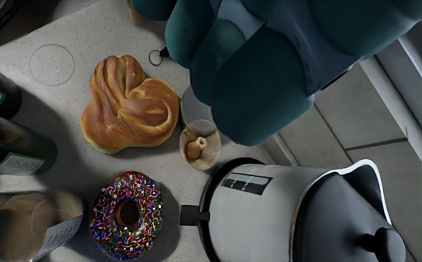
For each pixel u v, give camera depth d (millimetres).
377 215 160
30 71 290
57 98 295
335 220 143
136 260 288
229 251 232
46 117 286
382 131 205
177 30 69
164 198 316
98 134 268
